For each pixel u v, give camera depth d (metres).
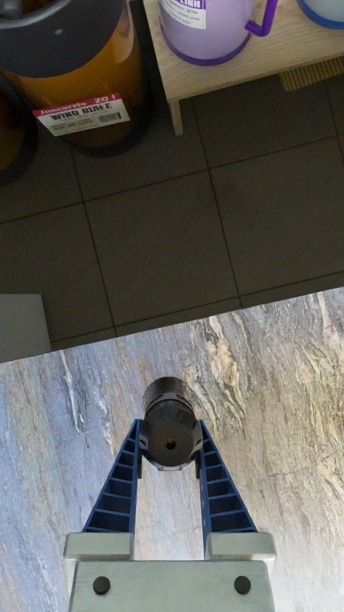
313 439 0.379
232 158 1.141
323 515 0.380
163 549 0.388
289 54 0.887
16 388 0.390
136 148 1.152
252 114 1.135
